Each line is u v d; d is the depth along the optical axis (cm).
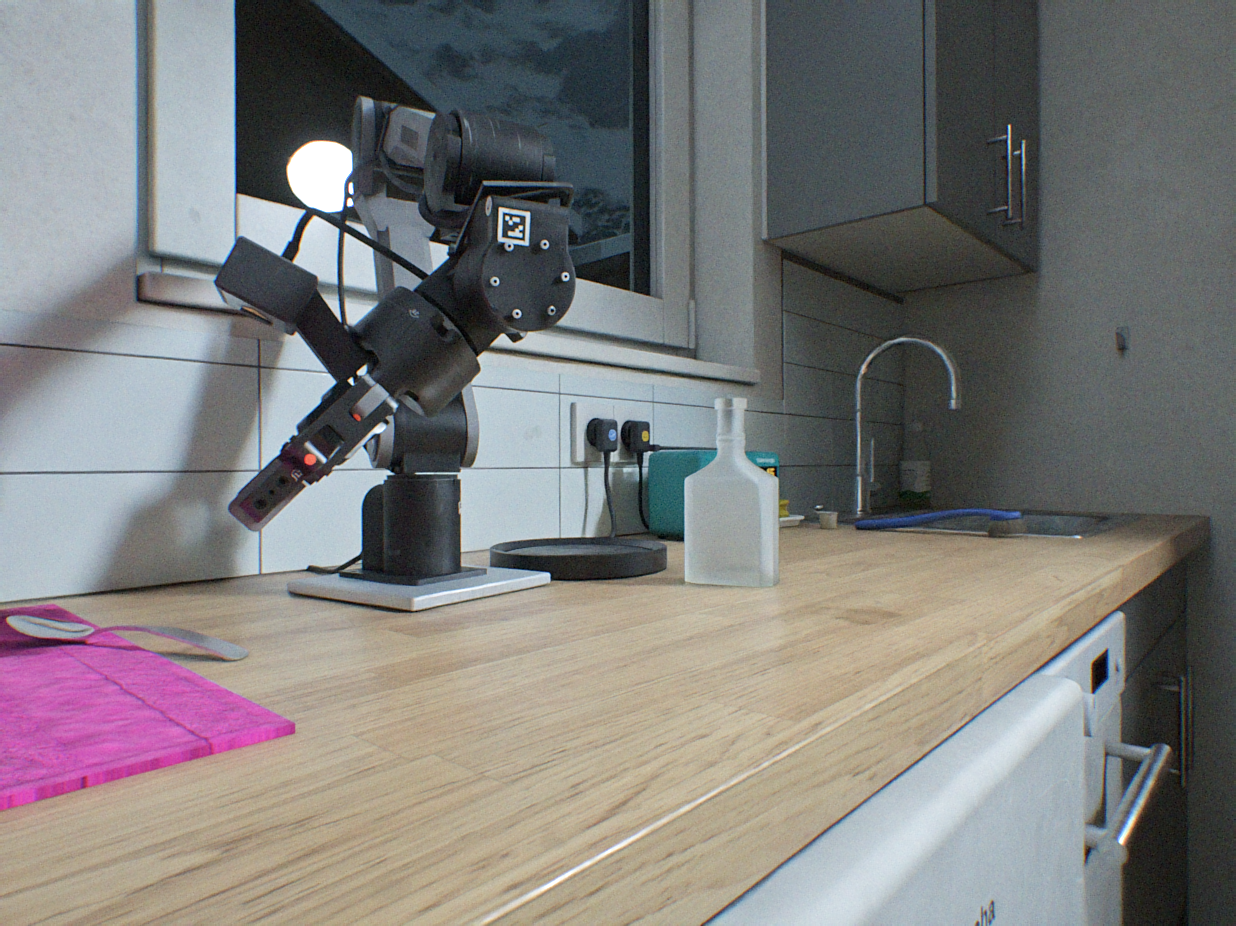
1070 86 169.9
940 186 124.3
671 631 49.2
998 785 41.4
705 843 24.7
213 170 82.4
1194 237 155.5
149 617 54.7
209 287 70.4
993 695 47.3
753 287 142.6
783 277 149.9
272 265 43.8
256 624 52.0
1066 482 170.8
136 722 31.0
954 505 186.7
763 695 35.5
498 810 23.9
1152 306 160.2
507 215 43.1
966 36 134.2
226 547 72.5
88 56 64.8
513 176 48.7
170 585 69.4
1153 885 122.0
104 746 28.4
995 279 180.3
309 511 78.6
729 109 145.7
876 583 68.5
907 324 194.0
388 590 59.1
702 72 149.8
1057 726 51.1
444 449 64.7
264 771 27.0
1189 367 156.2
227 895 19.2
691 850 24.2
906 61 126.1
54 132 63.1
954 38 129.6
